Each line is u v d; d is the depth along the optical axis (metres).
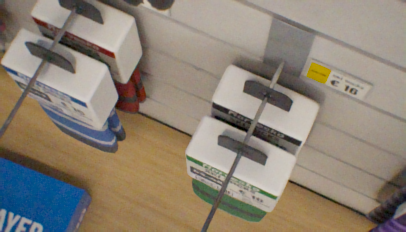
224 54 0.698
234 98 0.651
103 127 0.763
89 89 0.653
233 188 0.675
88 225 1.014
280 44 0.612
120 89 0.797
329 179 0.942
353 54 0.571
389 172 0.800
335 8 0.516
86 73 0.658
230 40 0.659
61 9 0.680
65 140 1.056
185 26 0.683
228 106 0.650
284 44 0.608
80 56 0.664
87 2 0.644
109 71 0.733
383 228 0.731
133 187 1.034
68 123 0.800
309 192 1.034
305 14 0.546
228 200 0.761
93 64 0.661
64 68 0.654
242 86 0.655
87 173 1.040
